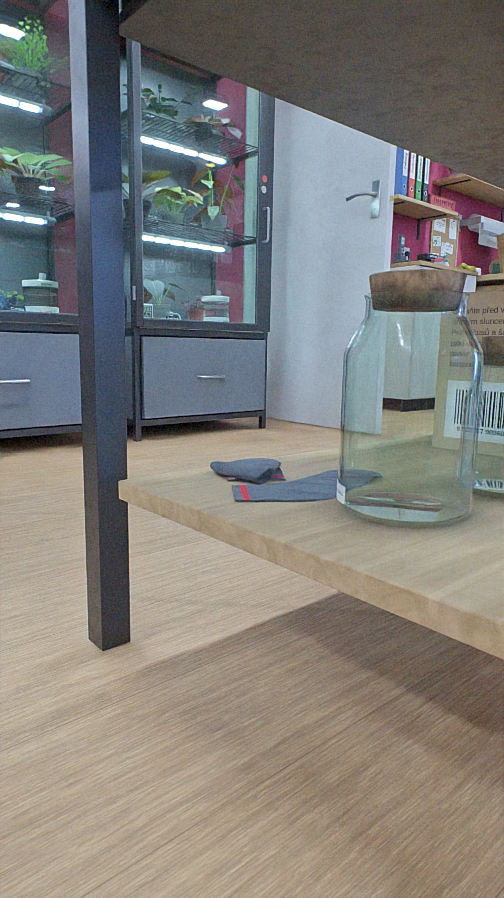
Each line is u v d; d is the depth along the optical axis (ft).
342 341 8.730
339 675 2.207
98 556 2.290
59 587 2.967
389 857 1.417
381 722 1.932
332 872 1.374
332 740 1.839
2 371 6.280
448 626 1.162
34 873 1.359
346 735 1.864
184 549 3.556
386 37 2.097
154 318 7.426
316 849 1.437
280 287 9.683
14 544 3.595
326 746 1.810
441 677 2.205
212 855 1.415
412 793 1.624
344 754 1.776
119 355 2.218
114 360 2.207
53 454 6.582
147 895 1.309
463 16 1.958
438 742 1.837
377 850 1.437
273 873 1.369
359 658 2.331
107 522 2.282
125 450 2.291
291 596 2.905
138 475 5.580
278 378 9.929
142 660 2.289
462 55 2.216
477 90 2.510
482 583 1.259
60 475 5.525
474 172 3.655
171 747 1.794
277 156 9.454
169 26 2.049
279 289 9.706
